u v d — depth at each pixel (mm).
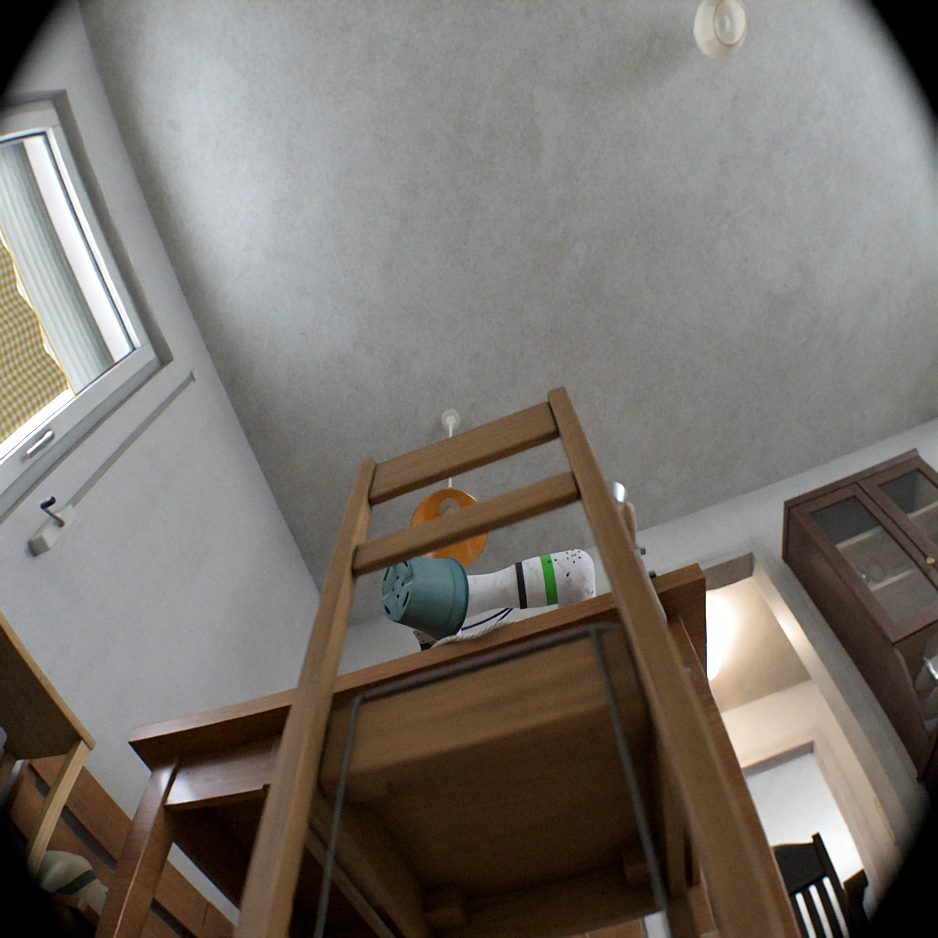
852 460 2607
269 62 1880
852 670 1802
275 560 2573
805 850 1771
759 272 2248
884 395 2507
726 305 2312
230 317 2298
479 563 2904
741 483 2716
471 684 469
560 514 2775
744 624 3155
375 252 2198
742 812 558
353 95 1944
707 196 2114
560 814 566
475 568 2918
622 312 2324
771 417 2554
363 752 452
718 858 269
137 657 1552
